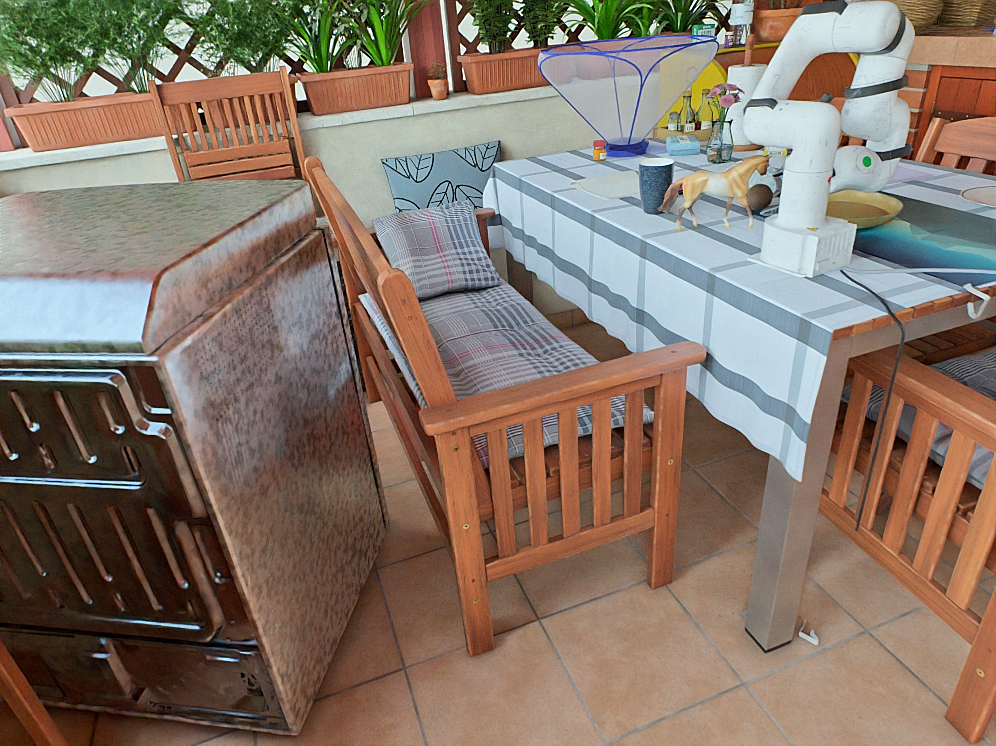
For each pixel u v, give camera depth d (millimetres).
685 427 2159
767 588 1344
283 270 1213
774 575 1311
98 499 1061
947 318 1138
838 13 1151
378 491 1729
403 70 2594
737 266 1262
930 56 2493
